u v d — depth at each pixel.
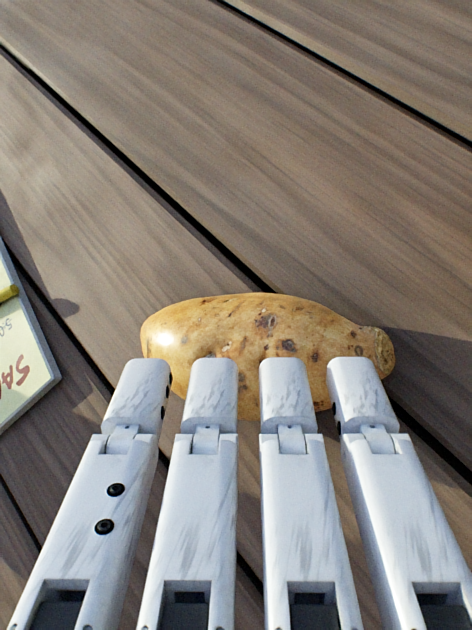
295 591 0.079
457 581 0.077
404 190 0.204
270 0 0.248
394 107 0.211
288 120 0.234
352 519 0.197
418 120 0.206
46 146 0.315
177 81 0.270
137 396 0.126
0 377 0.295
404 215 0.203
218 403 0.123
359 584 0.193
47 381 0.277
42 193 0.311
